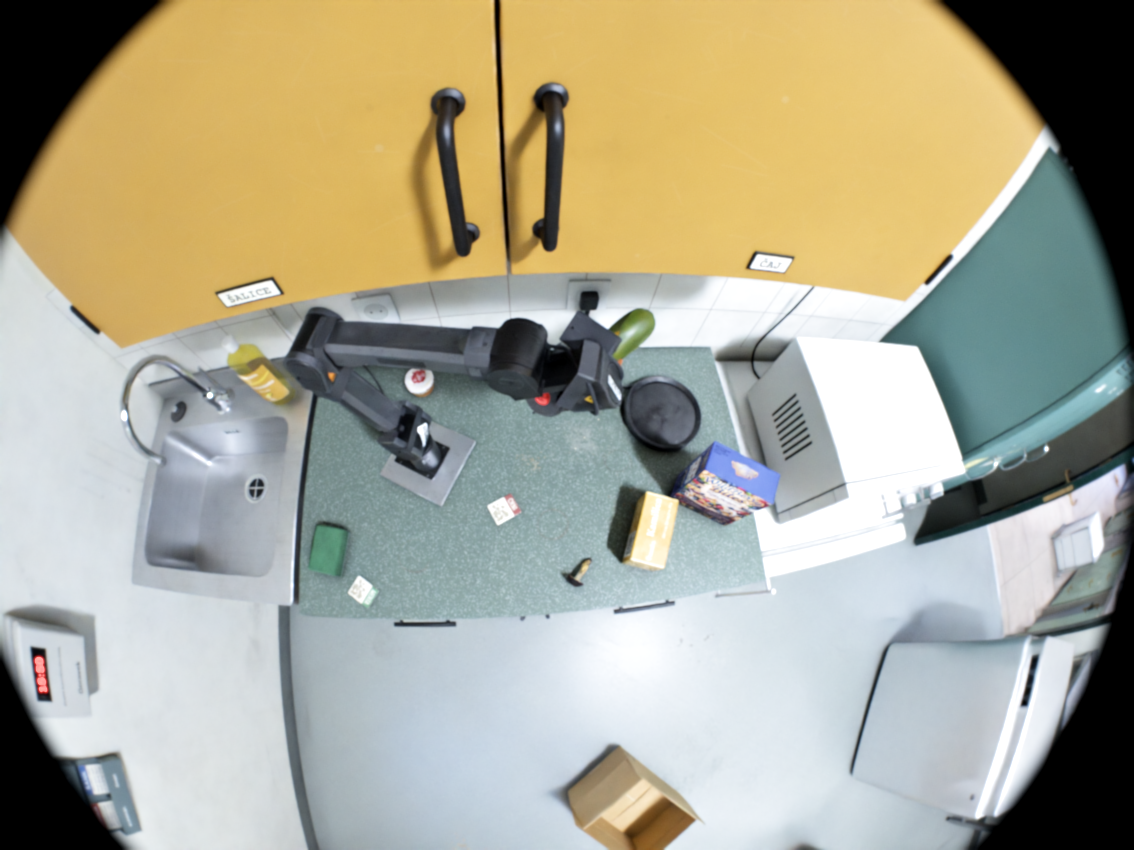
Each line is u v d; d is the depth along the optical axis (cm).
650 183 25.3
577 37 15.1
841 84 15.4
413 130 19.8
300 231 25.2
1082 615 82.3
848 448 64.4
